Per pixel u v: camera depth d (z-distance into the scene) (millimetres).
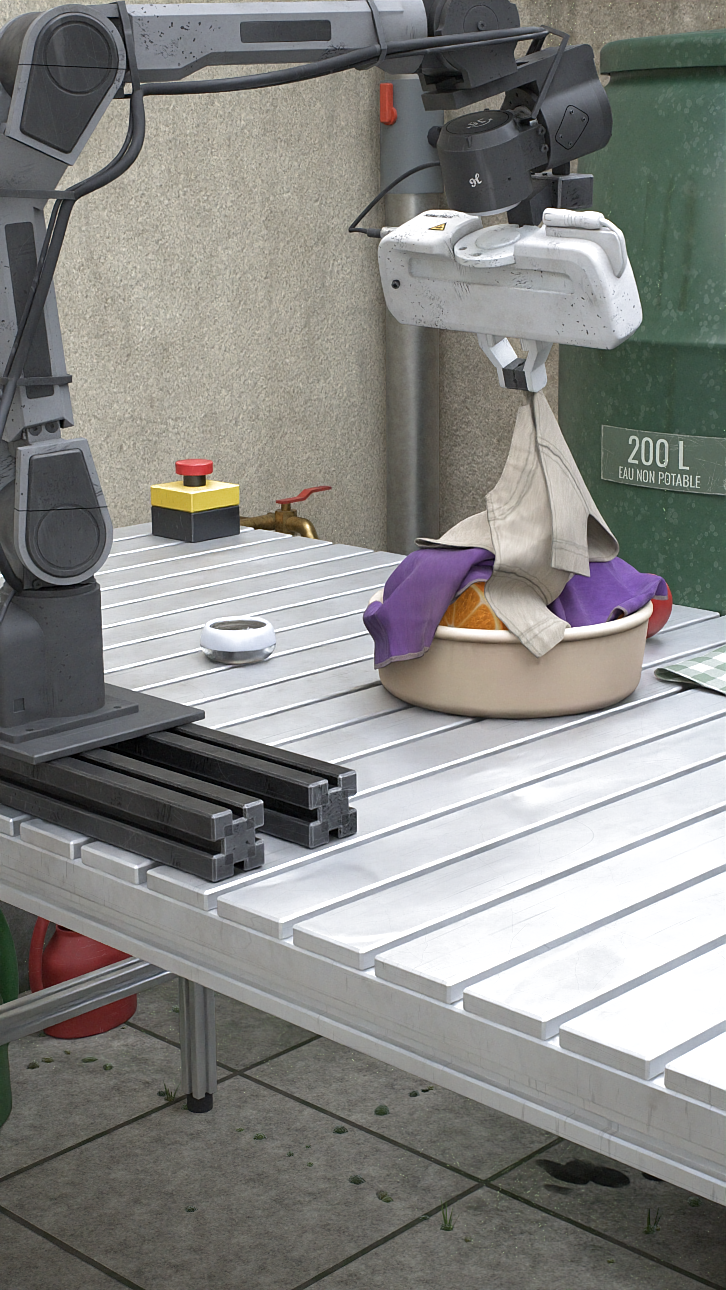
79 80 1175
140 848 1166
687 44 2055
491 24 1288
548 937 1044
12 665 1241
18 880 1271
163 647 1658
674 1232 2110
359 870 1143
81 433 2647
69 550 1236
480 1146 2295
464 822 1222
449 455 3122
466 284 1393
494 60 1295
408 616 1438
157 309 2707
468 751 1365
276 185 2828
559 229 1332
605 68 2197
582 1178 2220
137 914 1159
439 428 3126
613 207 2141
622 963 1010
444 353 3091
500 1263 2055
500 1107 992
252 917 1086
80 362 2627
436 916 1073
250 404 2860
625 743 1381
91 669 1275
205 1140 2315
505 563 1405
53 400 1230
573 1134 960
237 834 1130
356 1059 2517
